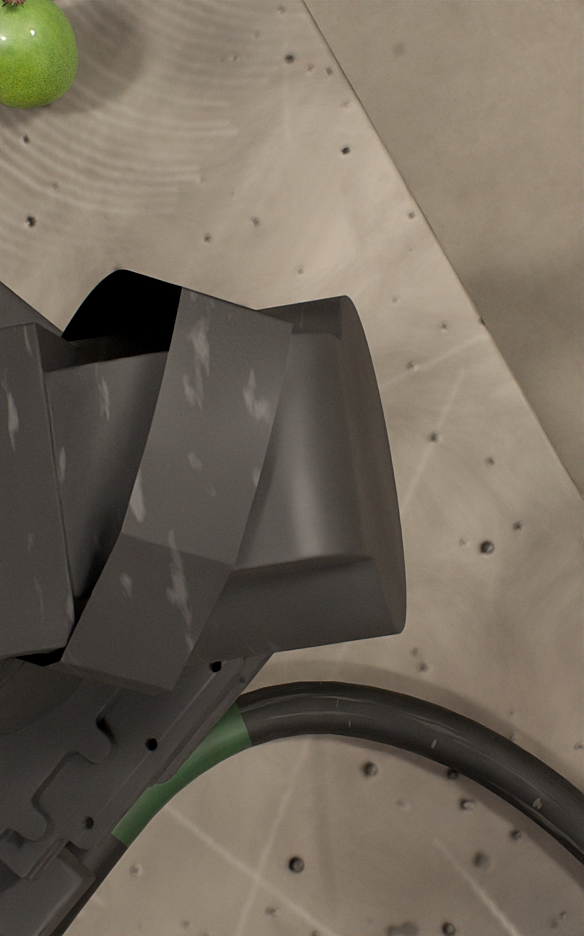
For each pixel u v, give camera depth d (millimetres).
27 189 674
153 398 404
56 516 404
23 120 677
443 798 654
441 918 650
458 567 661
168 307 449
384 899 651
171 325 440
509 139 1576
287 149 675
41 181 675
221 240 672
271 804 654
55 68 656
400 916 650
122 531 391
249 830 653
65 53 657
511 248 1567
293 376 403
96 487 404
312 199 674
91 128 676
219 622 425
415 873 652
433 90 1580
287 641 432
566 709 657
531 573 661
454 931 650
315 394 404
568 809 641
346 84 678
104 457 404
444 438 666
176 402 394
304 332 405
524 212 1570
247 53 679
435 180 1573
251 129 676
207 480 395
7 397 407
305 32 679
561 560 662
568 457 1551
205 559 396
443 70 1581
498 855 652
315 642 434
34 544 404
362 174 674
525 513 663
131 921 651
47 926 543
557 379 1557
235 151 675
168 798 644
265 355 400
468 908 651
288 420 401
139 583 397
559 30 1584
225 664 526
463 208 1571
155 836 653
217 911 651
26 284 671
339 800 654
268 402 399
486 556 662
